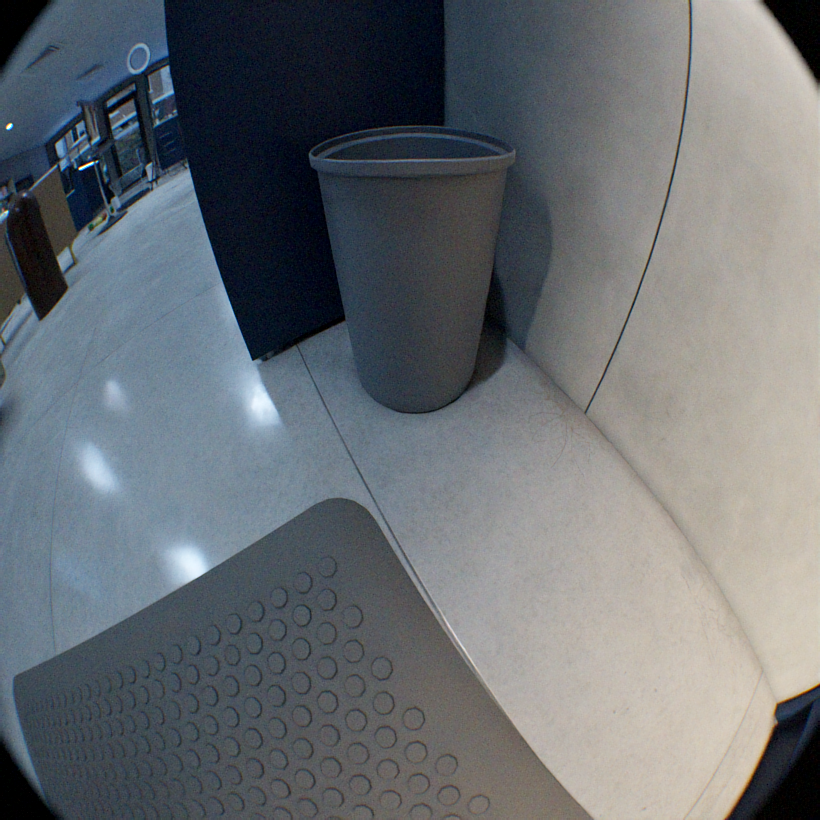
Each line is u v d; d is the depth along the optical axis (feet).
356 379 1.477
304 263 1.392
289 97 0.885
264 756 0.578
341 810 0.494
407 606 0.900
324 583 0.934
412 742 0.639
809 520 0.313
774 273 0.363
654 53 0.374
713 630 0.649
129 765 0.375
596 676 0.703
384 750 0.626
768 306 0.417
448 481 1.165
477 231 0.842
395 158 1.150
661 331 0.829
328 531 1.044
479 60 0.924
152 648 0.719
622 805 0.368
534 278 1.292
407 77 1.052
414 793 0.538
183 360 1.641
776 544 0.463
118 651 0.670
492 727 0.658
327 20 0.725
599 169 0.788
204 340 1.736
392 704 0.709
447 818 0.474
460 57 0.986
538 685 0.725
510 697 0.716
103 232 5.616
